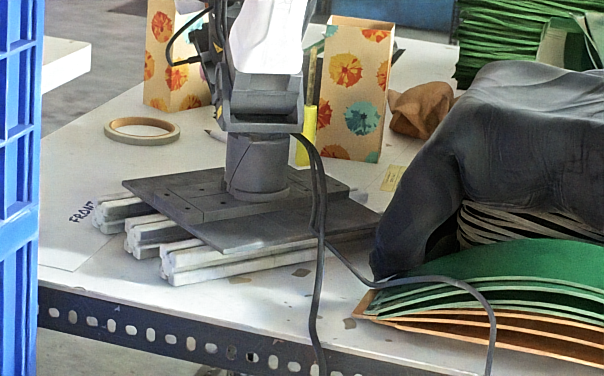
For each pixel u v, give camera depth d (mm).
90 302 1150
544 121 1152
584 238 1177
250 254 1214
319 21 6050
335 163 1556
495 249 1136
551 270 1067
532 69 1302
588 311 1030
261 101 1255
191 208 1227
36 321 1146
